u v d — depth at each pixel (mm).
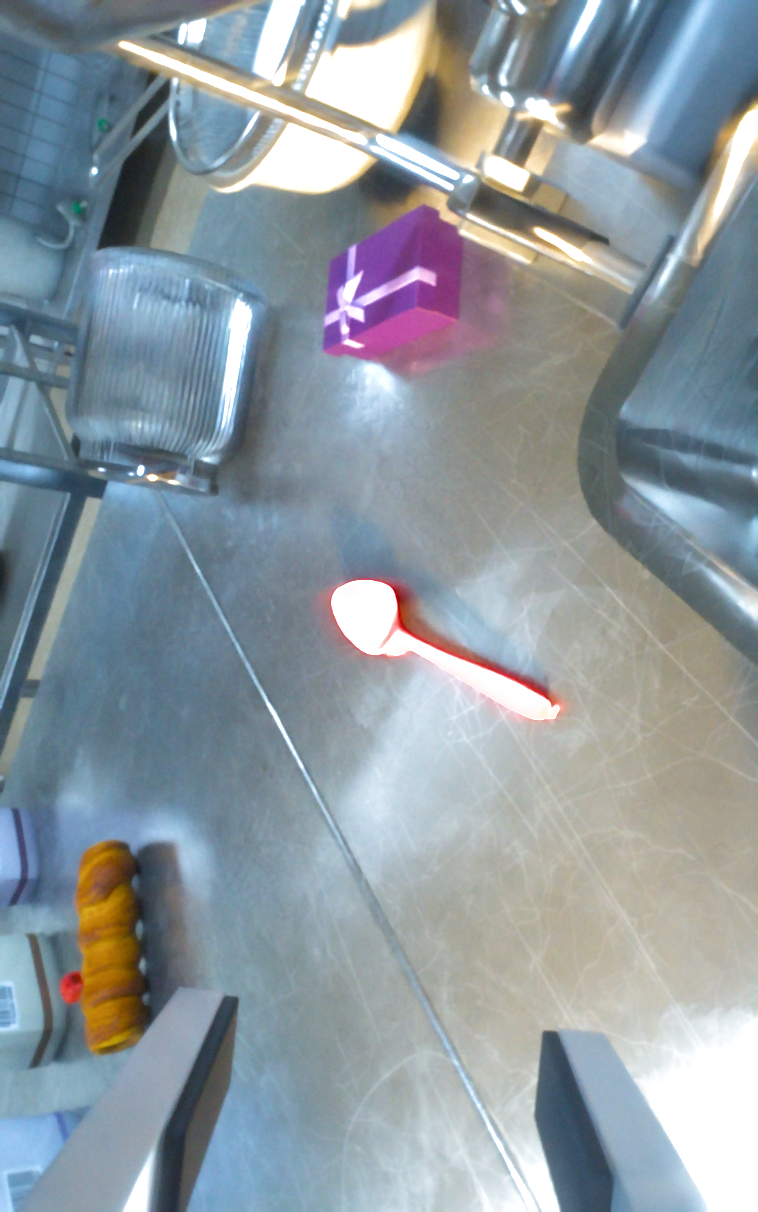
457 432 446
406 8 452
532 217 323
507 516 411
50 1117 704
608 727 352
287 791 530
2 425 1264
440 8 501
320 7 425
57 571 994
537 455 401
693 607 251
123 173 3714
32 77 3508
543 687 381
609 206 370
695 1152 303
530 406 408
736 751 309
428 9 462
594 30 278
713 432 296
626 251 360
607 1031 336
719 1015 302
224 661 611
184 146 531
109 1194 79
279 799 535
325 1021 474
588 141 306
